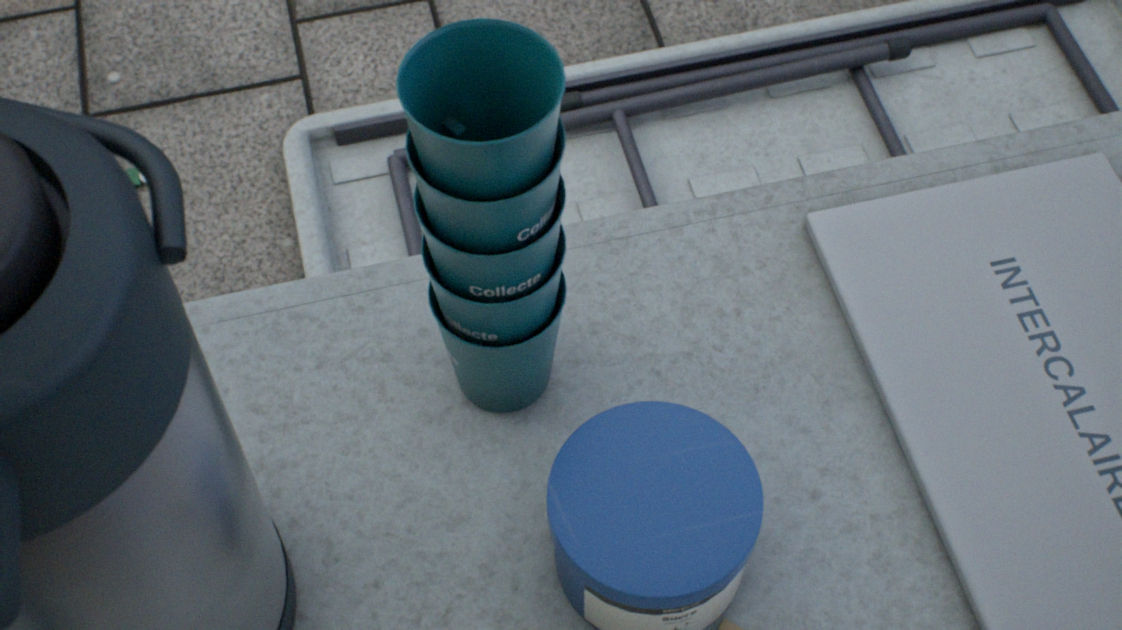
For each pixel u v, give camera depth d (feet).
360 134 6.062
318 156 6.066
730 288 2.771
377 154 6.054
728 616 2.392
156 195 1.664
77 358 1.466
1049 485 2.481
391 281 2.788
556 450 2.573
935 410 2.568
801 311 2.739
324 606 2.409
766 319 2.730
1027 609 2.353
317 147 6.094
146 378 1.598
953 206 2.831
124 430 1.592
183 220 1.657
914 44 6.346
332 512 2.508
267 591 2.193
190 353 1.743
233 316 2.745
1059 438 2.533
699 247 2.828
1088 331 2.661
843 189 2.908
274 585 2.229
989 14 6.389
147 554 1.778
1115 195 2.843
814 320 2.727
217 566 1.961
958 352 2.637
